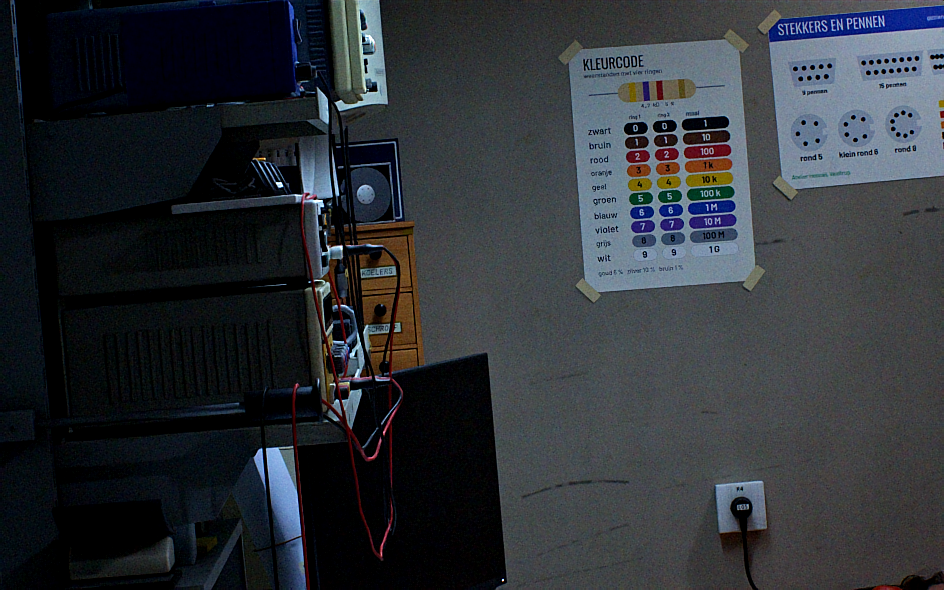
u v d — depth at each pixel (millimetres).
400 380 3974
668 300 4738
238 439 2726
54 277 2787
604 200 4729
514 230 4729
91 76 3036
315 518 3714
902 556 4760
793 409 4748
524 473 4742
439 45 4717
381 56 4212
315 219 2746
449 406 4116
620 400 4741
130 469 2724
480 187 4725
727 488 4714
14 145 2676
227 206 2684
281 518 4244
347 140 4477
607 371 4739
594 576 4750
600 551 4749
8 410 2684
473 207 4726
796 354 4745
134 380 2737
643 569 4751
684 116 4728
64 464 2723
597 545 4748
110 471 2724
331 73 3043
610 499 4746
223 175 3350
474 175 4725
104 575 2661
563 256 4732
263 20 2728
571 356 4737
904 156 4737
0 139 2676
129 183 2716
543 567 4747
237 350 2738
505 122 4723
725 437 4747
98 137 2714
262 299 2738
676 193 4731
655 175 4730
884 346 4748
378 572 3871
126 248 2746
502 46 4719
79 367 2736
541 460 4742
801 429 4749
